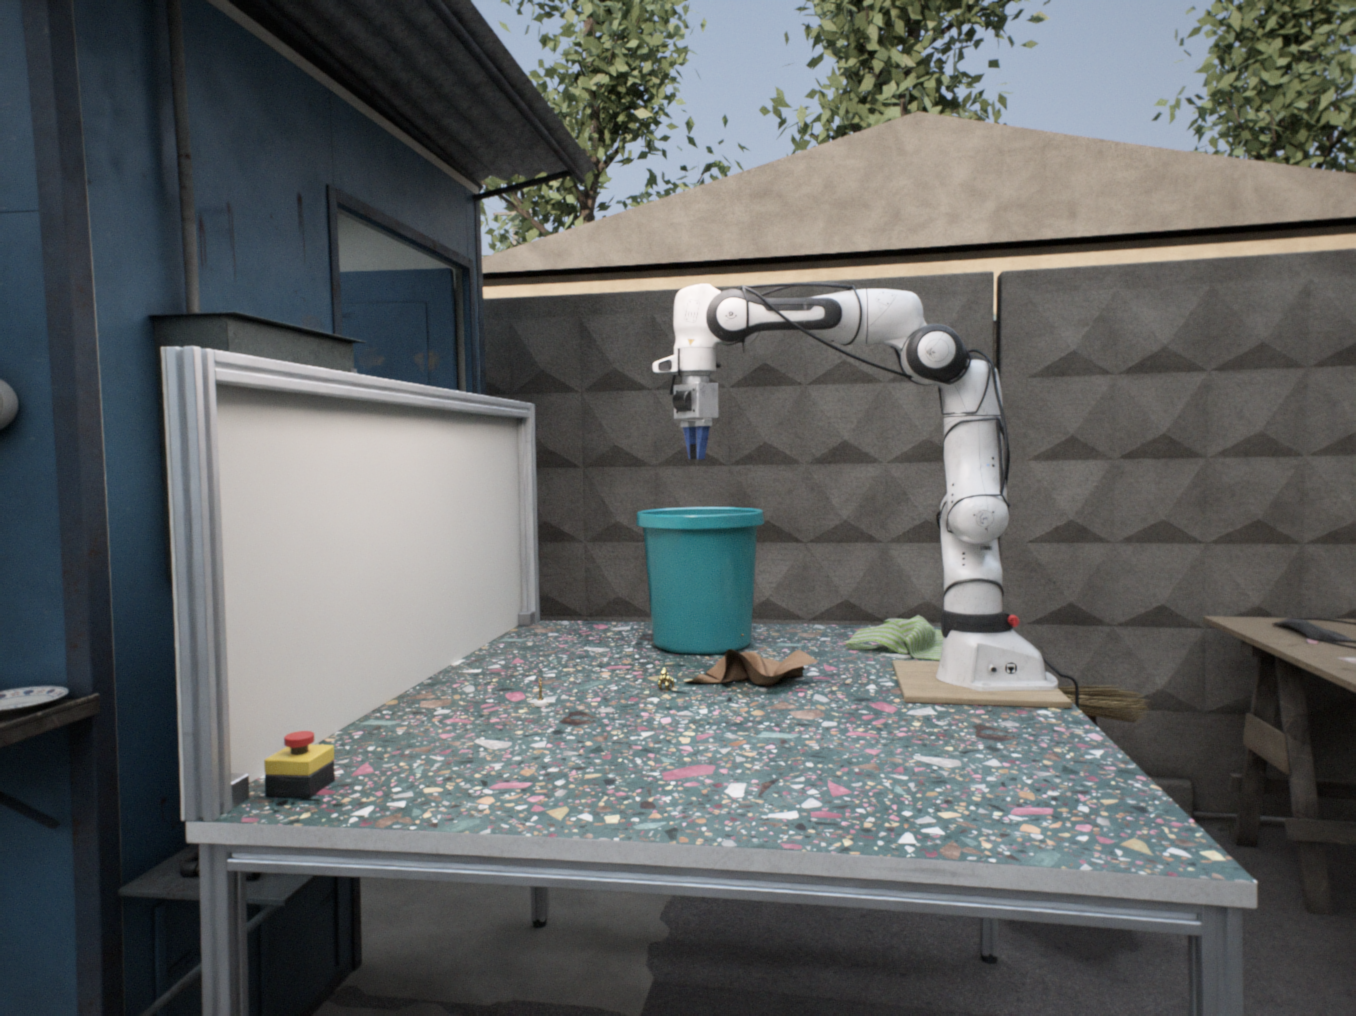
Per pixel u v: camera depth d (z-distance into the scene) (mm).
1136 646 3262
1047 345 3256
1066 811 1190
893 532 3390
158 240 1740
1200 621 3227
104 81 1626
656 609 2161
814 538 3446
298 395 1474
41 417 1568
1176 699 3242
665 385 3520
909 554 3384
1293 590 3165
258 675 1365
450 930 2600
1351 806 3179
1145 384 3213
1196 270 3170
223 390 1291
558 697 1774
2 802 1494
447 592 2052
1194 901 1012
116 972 1636
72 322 1544
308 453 1500
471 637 2192
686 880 1125
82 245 1565
